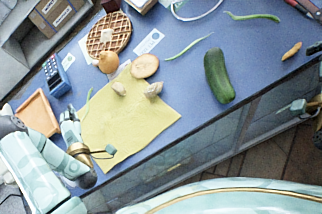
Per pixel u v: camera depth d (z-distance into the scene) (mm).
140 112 671
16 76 2295
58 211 297
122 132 695
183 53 625
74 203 313
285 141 1158
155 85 625
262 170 1191
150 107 654
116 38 749
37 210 311
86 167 490
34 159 341
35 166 335
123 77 722
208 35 588
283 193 174
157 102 646
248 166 1228
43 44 2219
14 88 2510
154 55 667
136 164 662
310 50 454
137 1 711
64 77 822
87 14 2060
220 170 1298
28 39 2370
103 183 714
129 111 692
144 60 675
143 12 696
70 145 542
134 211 256
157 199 248
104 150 522
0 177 935
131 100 694
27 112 906
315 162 1084
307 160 1101
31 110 894
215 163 1204
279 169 1154
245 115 667
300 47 482
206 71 552
